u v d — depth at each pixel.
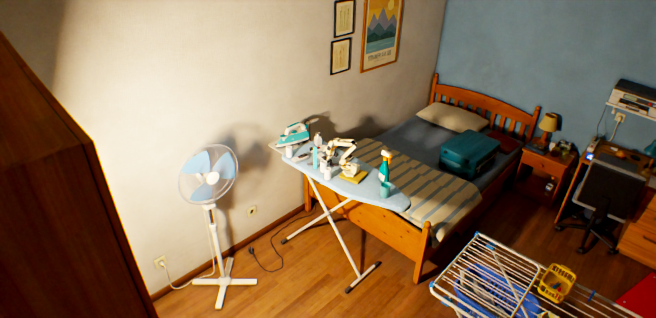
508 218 3.671
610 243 3.445
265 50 2.566
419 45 4.046
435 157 3.675
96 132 1.917
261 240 3.210
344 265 3.043
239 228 3.033
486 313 2.454
